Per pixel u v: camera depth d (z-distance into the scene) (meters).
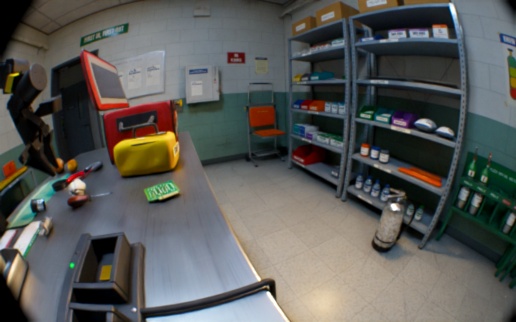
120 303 0.099
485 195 0.633
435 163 1.179
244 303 0.141
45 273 0.072
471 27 0.447
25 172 0.612
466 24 0.477
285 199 1.924
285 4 2.443
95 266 0.125
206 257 0.197
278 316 0.127
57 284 0.074
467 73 0.671
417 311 0.558
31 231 0.114
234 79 2.672
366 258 1.081
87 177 0.405
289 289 0.924
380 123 1.285
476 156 0.773
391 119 1.230
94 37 1.320
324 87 2.287
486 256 0.586
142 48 1.840
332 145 1.920
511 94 0.339
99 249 0.148
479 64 0.548
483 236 0.674
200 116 2.621
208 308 0.131
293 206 1.795
